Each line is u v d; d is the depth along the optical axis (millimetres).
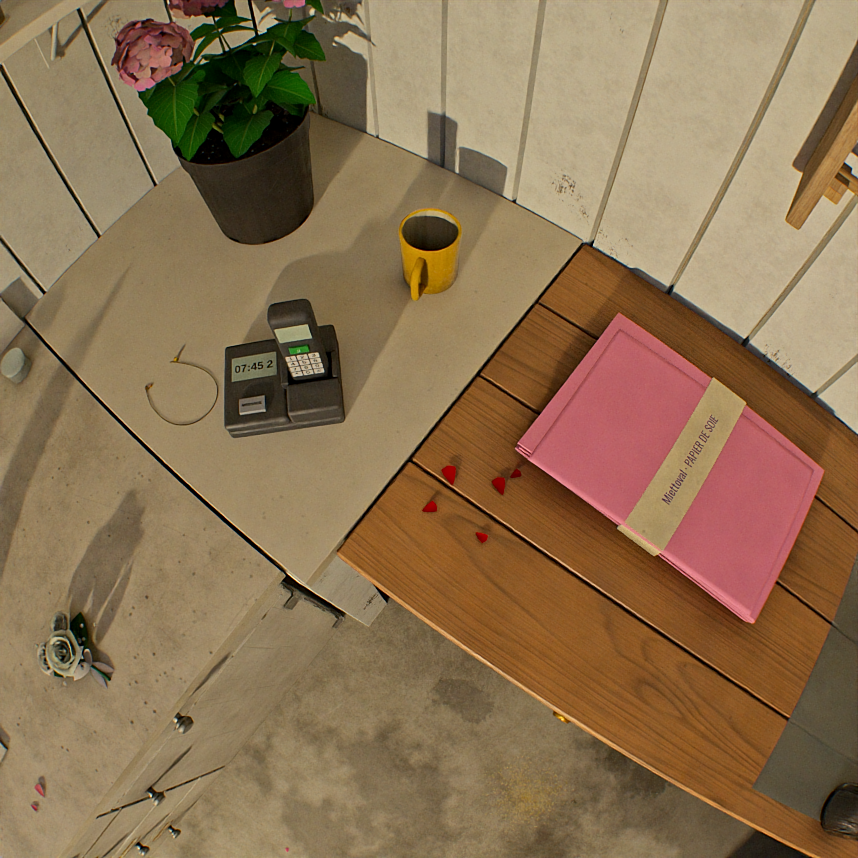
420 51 716
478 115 769
